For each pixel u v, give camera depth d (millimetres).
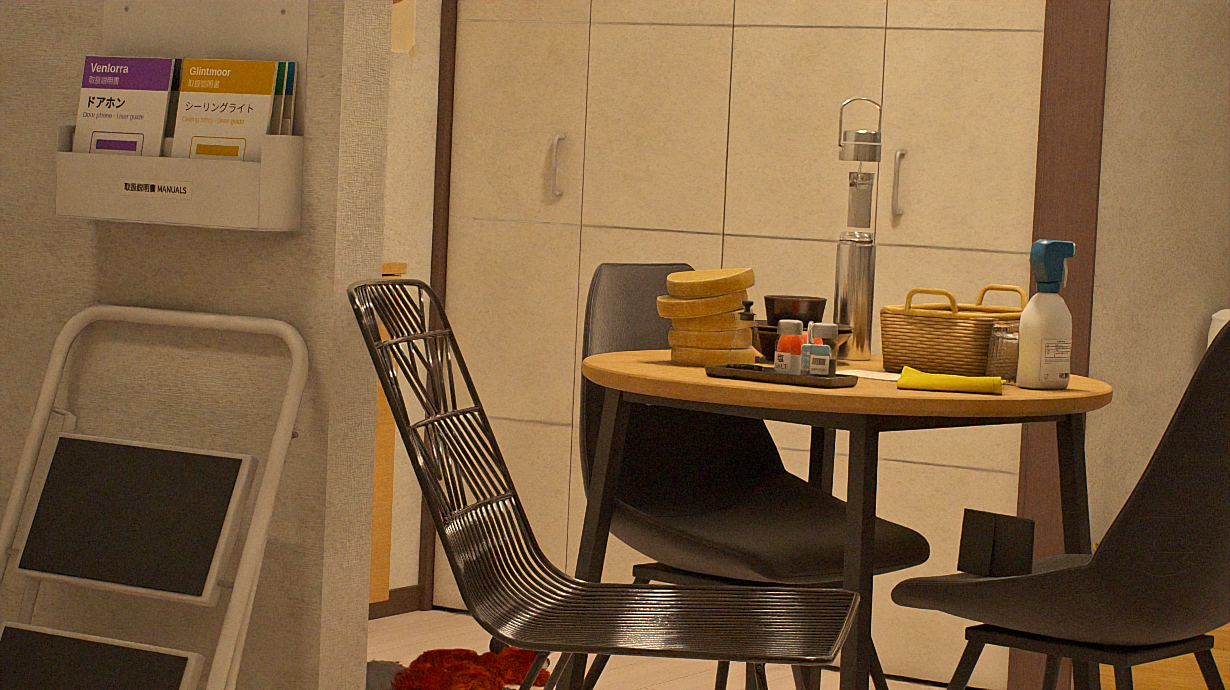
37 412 3727
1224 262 6036
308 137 3565
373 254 3618
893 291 5655
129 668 3516
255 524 3491
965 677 3992
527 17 6091
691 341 4269
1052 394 4044
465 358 6211
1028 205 5495
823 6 5714
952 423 4086
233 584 3486
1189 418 3721
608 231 6004
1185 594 3779
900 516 5666
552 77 6063
